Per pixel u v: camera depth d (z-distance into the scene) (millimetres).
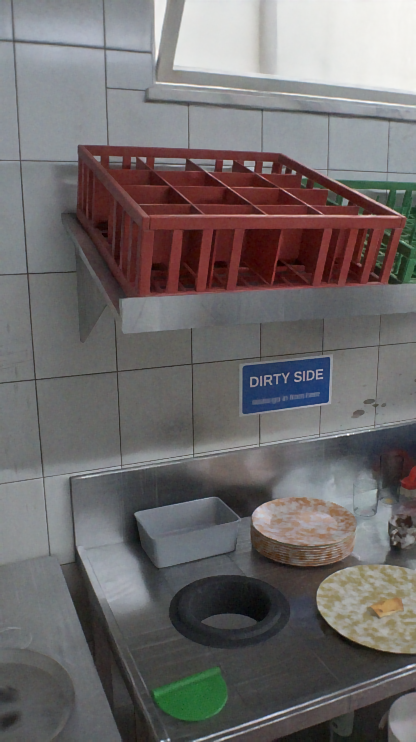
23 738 960
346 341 1771
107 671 1597
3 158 1317
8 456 1459
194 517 1638
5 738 960
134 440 1577
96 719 1006
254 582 1382
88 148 1300
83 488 1527
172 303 988
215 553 1524
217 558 1517
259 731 992
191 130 1466
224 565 1484
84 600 1618
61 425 1494
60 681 1085
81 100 1354
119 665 1171
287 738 1594
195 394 1618
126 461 1581
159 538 1437
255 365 1664
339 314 1118
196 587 1365
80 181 1322
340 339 1761
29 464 1483
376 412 1870
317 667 1127
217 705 1029
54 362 1455
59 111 1341
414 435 1923
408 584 1376
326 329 1736
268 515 1609
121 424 1554
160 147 1364
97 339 1484
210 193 1201
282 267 1224
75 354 1471
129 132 1410
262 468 1724
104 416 1532
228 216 966
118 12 1343
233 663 1142
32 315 1412
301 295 1078
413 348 1875
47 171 1359
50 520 1534
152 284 1075
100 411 1526
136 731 1776
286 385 1717
